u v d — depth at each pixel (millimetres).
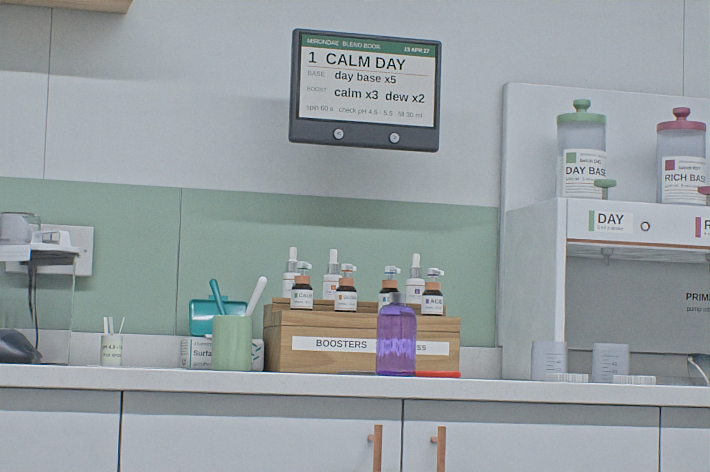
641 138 2946
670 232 2666
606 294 2902
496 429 2228
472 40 2911
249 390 2123
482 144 2899
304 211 2799
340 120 2652
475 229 2878
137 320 2709
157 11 2766
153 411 2108
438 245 2857
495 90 2914
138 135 2739
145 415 2104
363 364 2550
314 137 2639
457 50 2902
